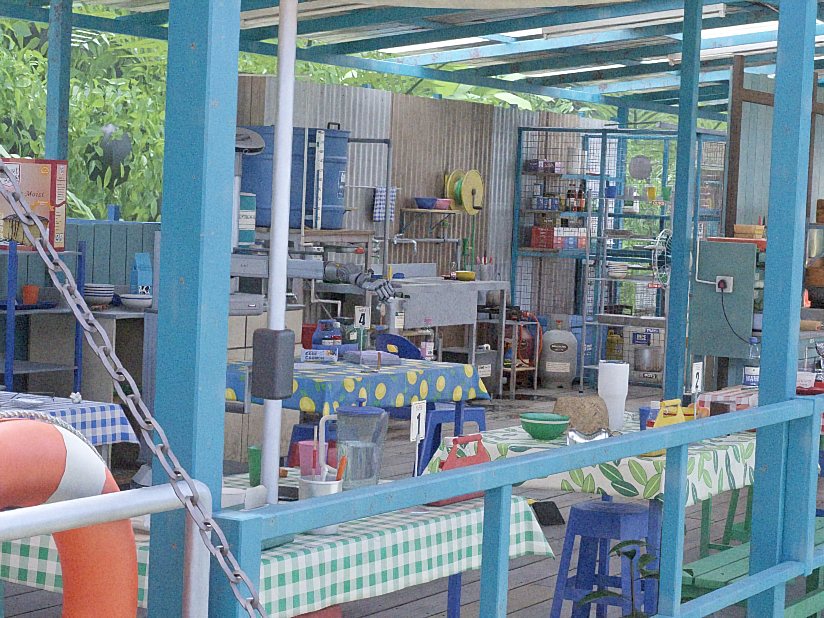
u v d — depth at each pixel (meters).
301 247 12.145
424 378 8.459
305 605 4.118
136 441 6.676
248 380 4.664
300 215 12.343
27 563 4.215
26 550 4.218
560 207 16.711
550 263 16.147
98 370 9.391
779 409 5.165
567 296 17.269
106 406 6.612
